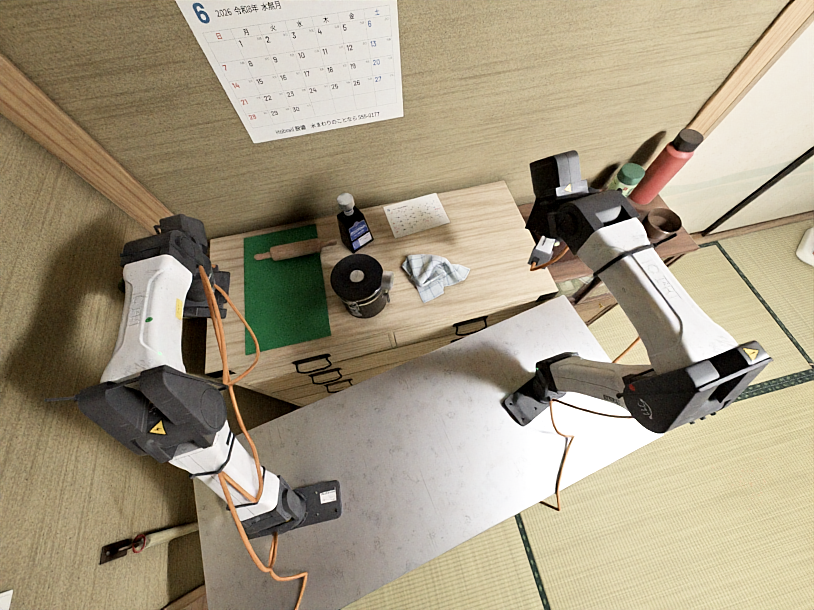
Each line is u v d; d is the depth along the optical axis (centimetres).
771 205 184.3
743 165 145.7
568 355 61.7
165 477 74.6
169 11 51.4
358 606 130.0
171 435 38.3
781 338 173.7
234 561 62.1
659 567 133.3
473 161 95.0
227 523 64.7
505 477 67.1
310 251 90.2
